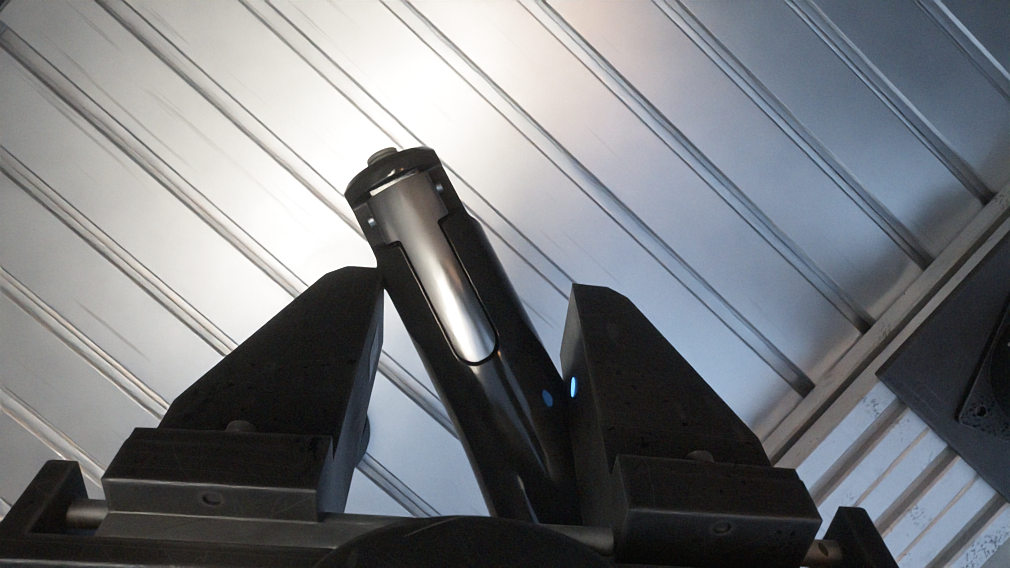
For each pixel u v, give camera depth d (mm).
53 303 374
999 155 395
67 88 375
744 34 380
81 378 379
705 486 122
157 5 362
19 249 370
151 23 362
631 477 122
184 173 371
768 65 383
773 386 402
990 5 387
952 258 386
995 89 391
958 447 362
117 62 363
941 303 358
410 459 394
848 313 412
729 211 390
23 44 371
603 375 157
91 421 381
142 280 381
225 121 369
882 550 121
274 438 121
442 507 398
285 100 370
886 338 385
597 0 374
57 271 372
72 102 368
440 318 173
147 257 374
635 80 380
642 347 169
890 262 398
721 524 119
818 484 374
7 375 376
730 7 378
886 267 398
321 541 113
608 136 382
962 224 398
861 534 124
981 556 376
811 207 392
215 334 392
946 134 392
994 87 391
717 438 143
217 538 111
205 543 108
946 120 392
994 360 352
